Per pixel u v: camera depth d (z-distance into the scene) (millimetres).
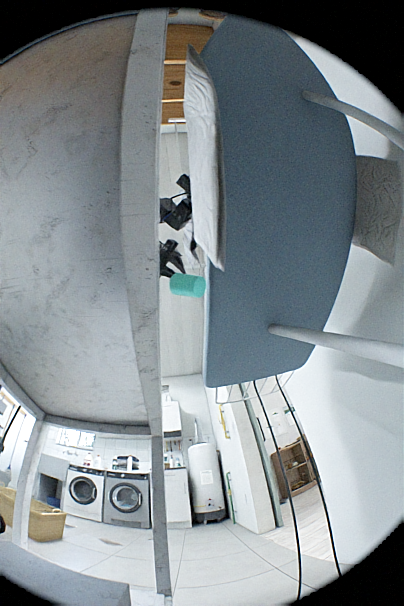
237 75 70
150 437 482
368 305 250
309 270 272
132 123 90
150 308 205
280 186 189
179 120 514
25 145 94
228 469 1601
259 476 965
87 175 141
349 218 198
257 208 213
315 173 163
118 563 265
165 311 2762
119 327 265
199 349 3292
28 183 129
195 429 2717
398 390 132
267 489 845
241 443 1261
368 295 247
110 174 144
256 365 425
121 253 200
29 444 362
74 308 240
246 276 280
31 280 207
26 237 170
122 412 438
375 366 221
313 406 464
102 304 240
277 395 2970
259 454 1134
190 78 56
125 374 333
